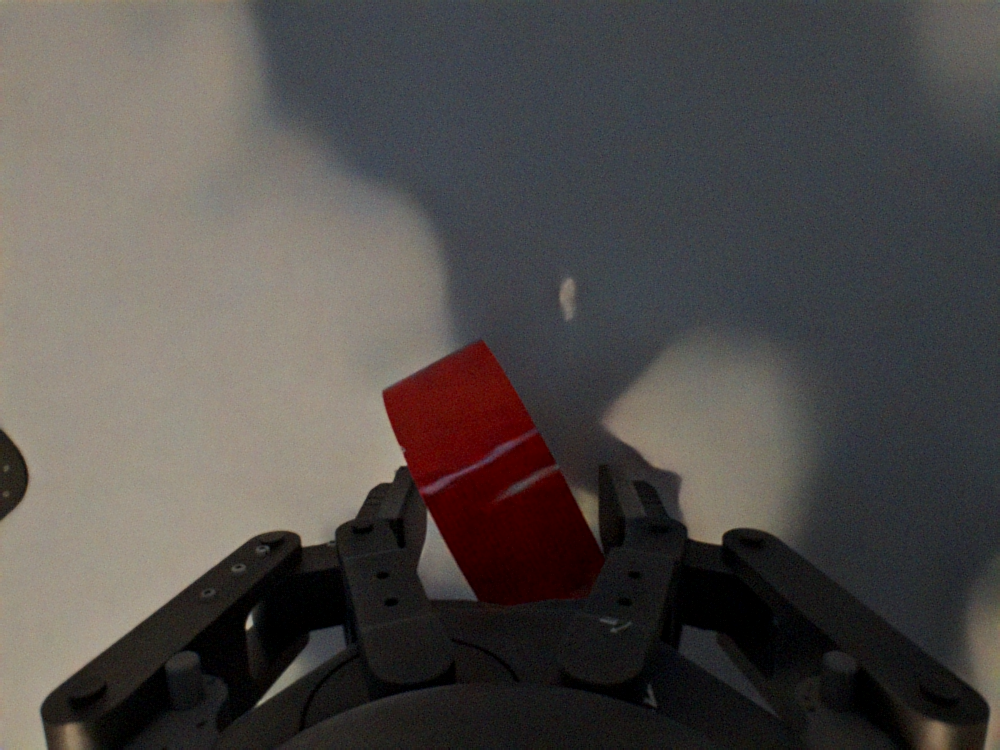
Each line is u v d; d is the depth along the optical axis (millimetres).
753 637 140
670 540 143
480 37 275
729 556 140
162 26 287
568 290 276
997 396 262
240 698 126
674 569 125
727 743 90
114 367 296
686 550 147
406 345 284
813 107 264
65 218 295
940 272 262
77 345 297
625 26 269
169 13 287
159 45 288
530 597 173
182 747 99
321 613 145
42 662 306
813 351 268
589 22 271
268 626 142
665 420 275
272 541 142
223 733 94
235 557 139
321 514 290
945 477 265
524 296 278
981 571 266
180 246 291
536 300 278
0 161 297
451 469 169
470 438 171
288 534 148
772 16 264
